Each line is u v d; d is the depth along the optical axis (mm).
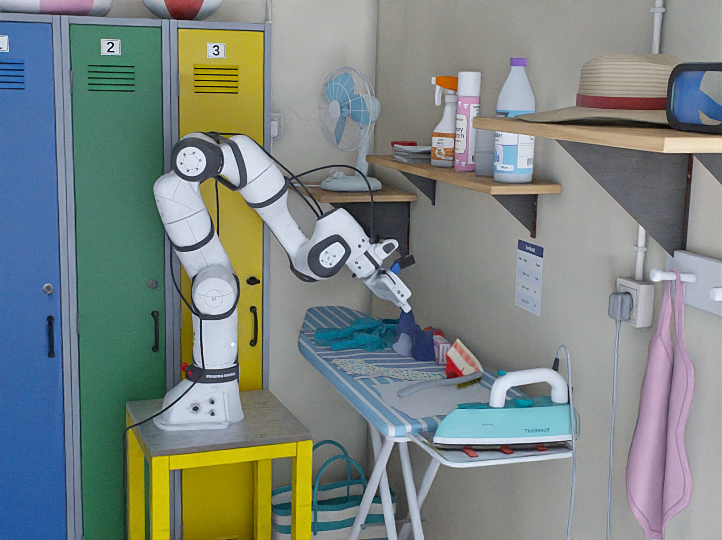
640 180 1859
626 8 2060
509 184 2305
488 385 2515
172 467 2470
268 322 3085
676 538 1964
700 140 1316
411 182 3006
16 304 2859
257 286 3055
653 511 1941
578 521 2308
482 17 2684
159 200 2544
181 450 2468
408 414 2278
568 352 2135
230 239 3006
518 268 2535
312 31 3400
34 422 2930
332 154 3493
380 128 3458
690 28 1870
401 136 3273
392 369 2622
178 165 2461
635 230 2055
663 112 1605
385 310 3473
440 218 2995
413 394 2427
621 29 2079
